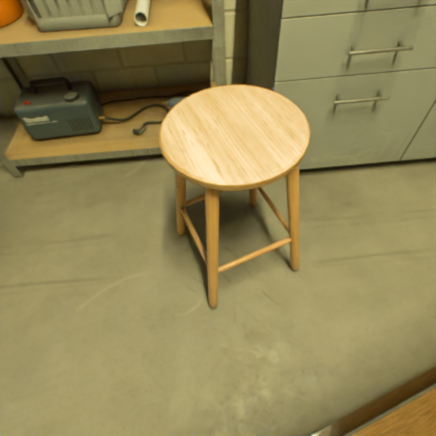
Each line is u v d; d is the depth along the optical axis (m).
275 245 0.888
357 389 0.848
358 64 0.886
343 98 0.976
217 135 0.642
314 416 0.818
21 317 1.007
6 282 1.081
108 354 0.930
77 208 1.254
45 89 1.270
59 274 1.089
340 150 1.163
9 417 0.848
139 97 1.485
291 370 0.882
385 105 1.010
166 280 1.057
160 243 1.142
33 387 0.888
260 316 0.973
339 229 1.139
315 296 1.001
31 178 1.362
